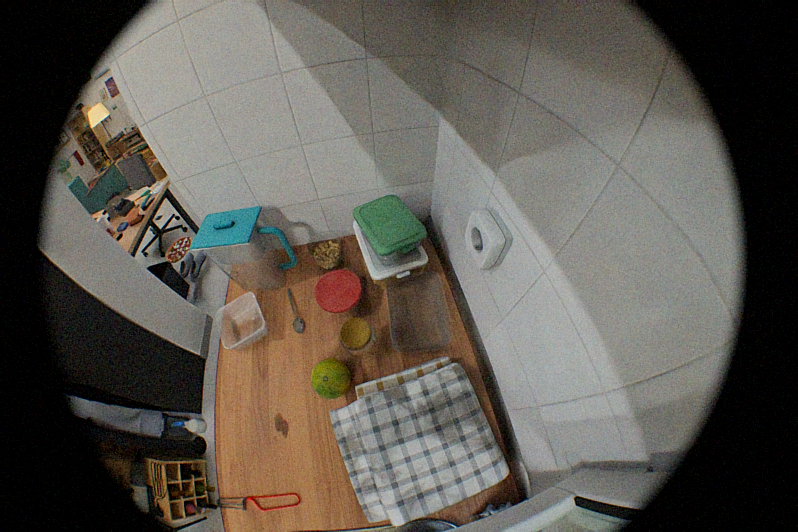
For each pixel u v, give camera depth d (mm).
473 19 247
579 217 194
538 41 168
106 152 3320
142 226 1057
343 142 474
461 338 515
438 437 356
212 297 1605
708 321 79
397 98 420
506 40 209
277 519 296
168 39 216
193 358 1207
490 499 318
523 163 258
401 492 302
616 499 98
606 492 117
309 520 302
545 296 264
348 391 457
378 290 595
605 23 95
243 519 285
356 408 393
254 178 487
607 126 138
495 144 304
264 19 256
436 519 303
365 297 585
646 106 99
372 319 551
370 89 396
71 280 507
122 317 758
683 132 79
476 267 455
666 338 113
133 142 3457
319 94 384
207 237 440
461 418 372
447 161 488
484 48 253
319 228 656
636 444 125
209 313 1526
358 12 283
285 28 278
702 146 69
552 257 242
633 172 127
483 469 316
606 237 166
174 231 2075
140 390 742
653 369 123
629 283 148
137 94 259
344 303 510
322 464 371
